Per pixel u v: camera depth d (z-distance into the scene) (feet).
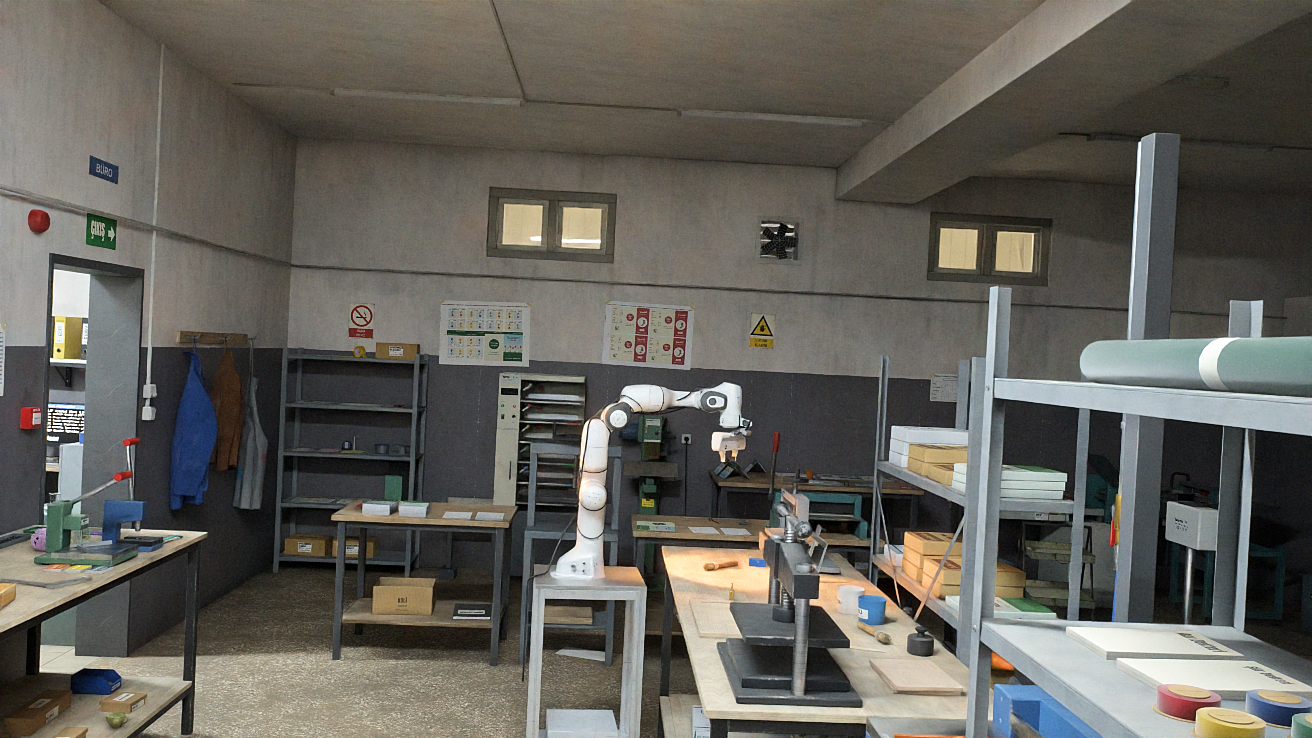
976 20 15.467
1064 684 4.694
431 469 27.480
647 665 19.784
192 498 20.442
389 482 26.181
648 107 21.985
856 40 16.721
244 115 23.316
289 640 20.238
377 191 27.293
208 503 22.310
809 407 27.893
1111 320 28.214
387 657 19.471
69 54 15.813
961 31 16.009
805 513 14.188
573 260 27.647
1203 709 4.120
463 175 27.384
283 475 27.313
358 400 27.365
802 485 25.344
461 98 21.733
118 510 13.873
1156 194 7.668
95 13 16.528
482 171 27.404
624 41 17.400
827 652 9.811
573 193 27.616
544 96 21.491
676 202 27.642
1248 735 3.920
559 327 27.563
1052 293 28.130
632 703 13.747
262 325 25.221
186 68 20.089
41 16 14.999
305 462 27.332
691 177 27.648
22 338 14.927
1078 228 28.131
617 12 15.925
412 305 27.384
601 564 14.183
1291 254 28.404
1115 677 4.802
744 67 18.605
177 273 20.147
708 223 27.689
